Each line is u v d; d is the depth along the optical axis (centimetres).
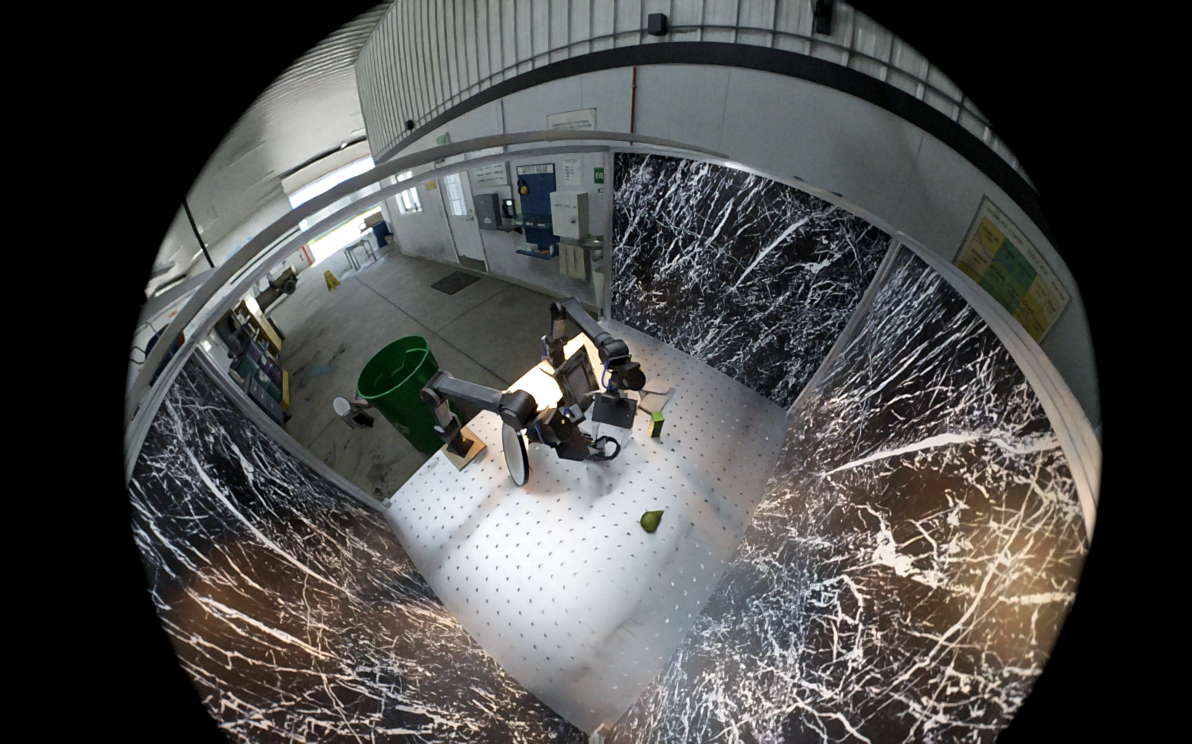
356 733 11.3
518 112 146.3
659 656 65.0
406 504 86.2
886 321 44.7
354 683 18.3
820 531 39.2
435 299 345.0
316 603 23.7
